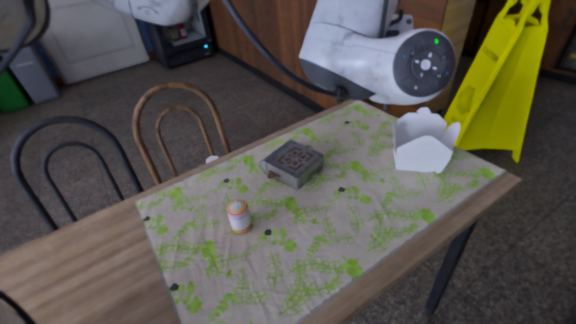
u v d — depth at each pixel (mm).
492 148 1867
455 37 1901
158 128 1255
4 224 1946
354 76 368
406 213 747
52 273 724
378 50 340
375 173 866
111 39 3685
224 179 916
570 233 1483
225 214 807
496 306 1264
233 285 650
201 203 848
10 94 3166
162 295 650
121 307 640
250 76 3312
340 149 967
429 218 729
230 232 759
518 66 1556
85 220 847
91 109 3096
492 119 1752
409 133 898
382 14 357
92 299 661
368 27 358
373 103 2479
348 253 679
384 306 1310
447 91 2170
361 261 661
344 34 358
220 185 897
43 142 2687
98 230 813
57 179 2251
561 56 2496
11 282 717
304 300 609
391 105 2326
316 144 1001
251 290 637
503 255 1431
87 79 3753
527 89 1614
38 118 3063
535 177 1778
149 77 3595
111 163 2335
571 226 1511
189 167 2194
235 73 3418
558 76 2557
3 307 376
